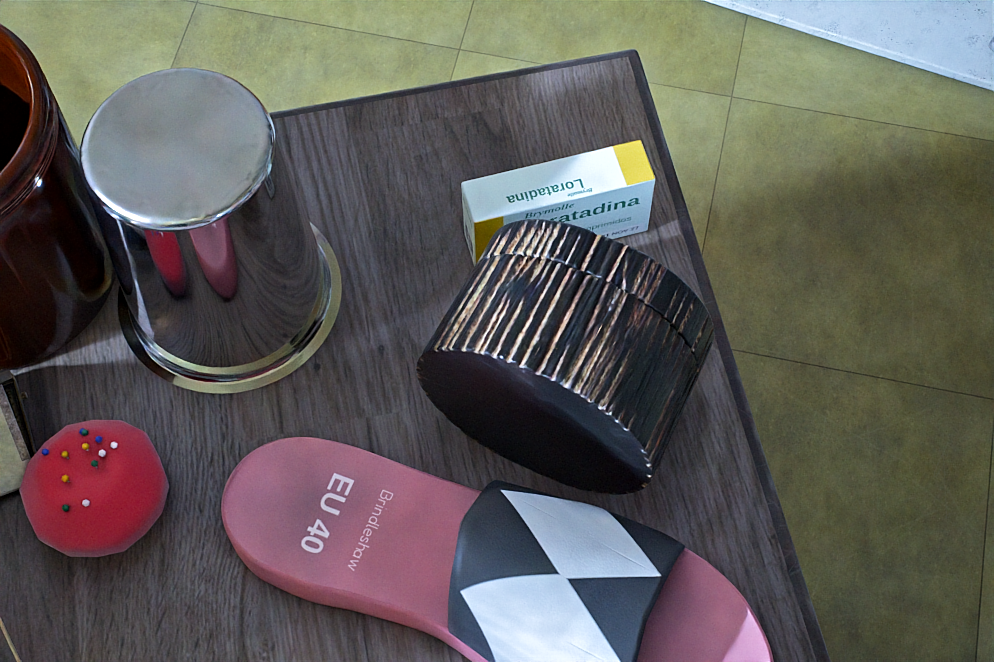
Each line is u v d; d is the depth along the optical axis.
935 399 1.427
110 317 0.792
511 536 0.647
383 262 0.806
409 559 0.702
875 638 1.321
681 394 0.691
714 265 1.496
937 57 1.597
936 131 1.569
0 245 0.687
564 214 0.774
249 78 1.605
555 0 1.652
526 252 0.689
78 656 0.708
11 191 0.672
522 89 0.858
